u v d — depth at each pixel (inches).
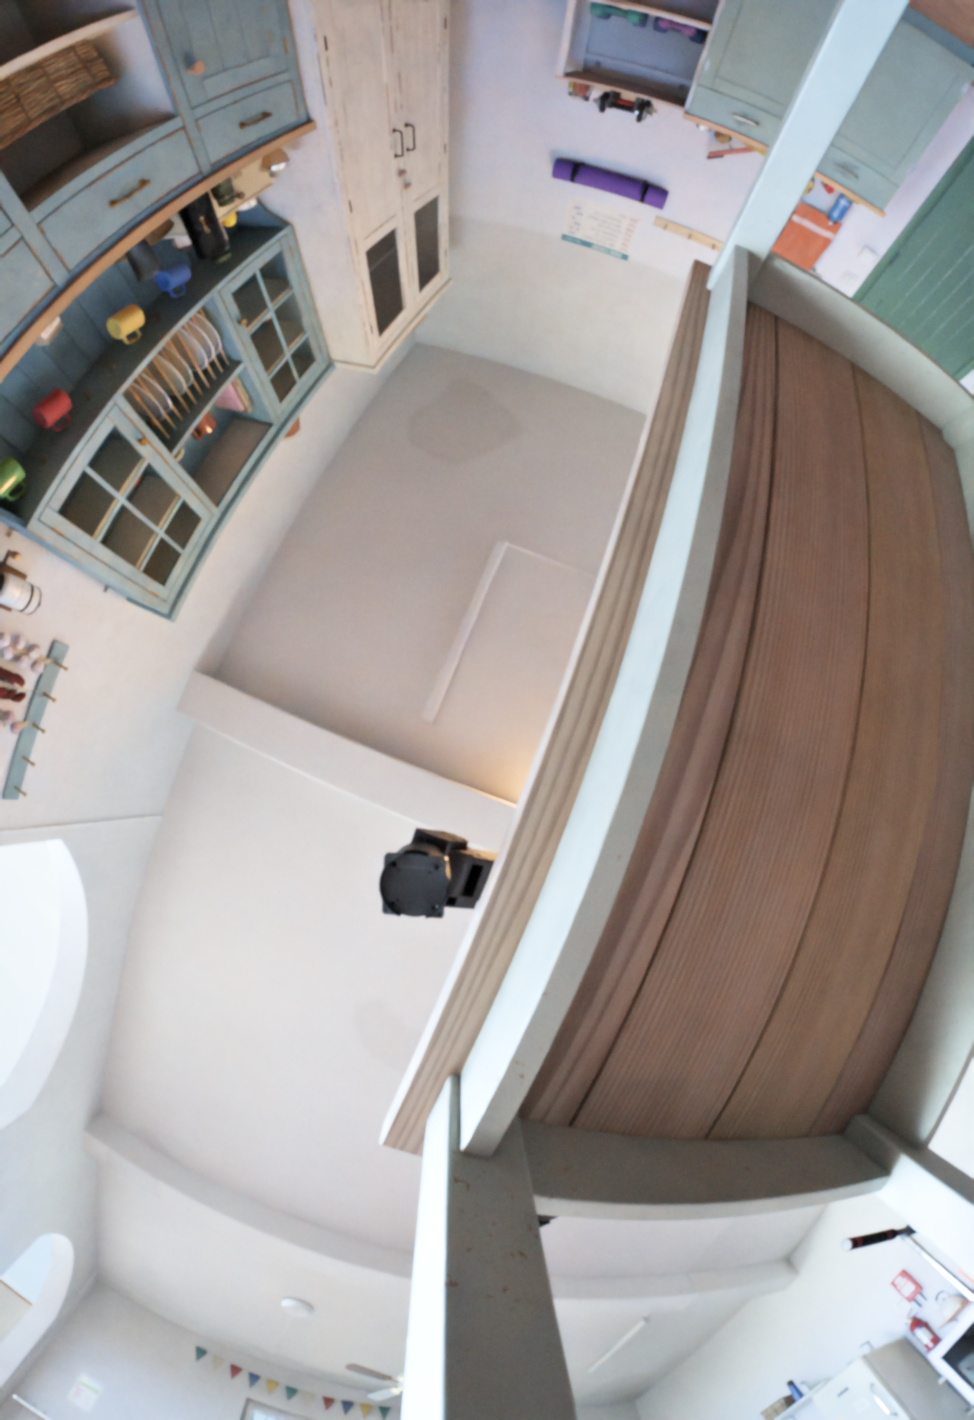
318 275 50.84
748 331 18.05
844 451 16.88
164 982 82.09
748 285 17.13
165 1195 60.45
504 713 98.23
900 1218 48.90
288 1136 76.65
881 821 13.74
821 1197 7.65
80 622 52.45
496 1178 7.39
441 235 62.90
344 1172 75.51
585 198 60.02
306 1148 76.29
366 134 31.49
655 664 10.68
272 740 85.11
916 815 13.87
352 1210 72.71
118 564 46.43
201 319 40.75
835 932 12.92
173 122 14.70
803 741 14.08
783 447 16.46
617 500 109.36
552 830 13.13
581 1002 12.23
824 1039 12.12
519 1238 5.57
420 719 94.87
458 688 98.60
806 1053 12.00
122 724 69.06
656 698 10.29
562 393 115.22
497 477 108.42
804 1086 11.72
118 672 64.35
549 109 42.14
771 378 17.37
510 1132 9.34
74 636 52.08
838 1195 7.62
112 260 20.26
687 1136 11.30
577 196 60.08
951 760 14.42
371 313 59.80
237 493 64.10
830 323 17.20
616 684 13.73
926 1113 8.71
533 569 104.41
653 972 12.49
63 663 51.35
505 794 95.30
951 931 12.47
